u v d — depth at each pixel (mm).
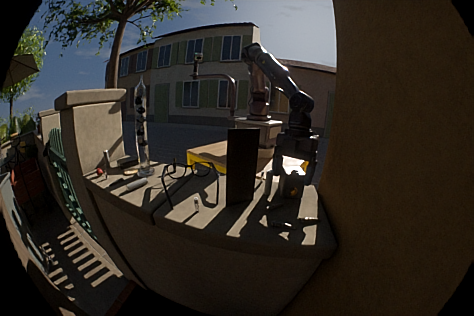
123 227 368
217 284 355
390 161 141
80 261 499
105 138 436
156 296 551
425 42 52
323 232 256
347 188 252
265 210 328
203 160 739
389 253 98
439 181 58
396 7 69
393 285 64
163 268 393
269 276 301
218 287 362
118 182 345
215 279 345
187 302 500
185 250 321
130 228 356
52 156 532
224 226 271
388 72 136
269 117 790
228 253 294
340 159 303
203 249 305
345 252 195
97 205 384
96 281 444
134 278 531
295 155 332
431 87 65
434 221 52
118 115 488
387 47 124
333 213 289
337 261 208
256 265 293
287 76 374
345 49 264
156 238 334
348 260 176
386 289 70
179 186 396
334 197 302
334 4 260
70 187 568
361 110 223
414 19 50
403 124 118
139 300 470
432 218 55
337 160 318
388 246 105
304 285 308
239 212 316
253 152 328
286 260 275
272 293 331
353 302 108
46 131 536
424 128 83
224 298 389
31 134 916
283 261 277
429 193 68
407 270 58
